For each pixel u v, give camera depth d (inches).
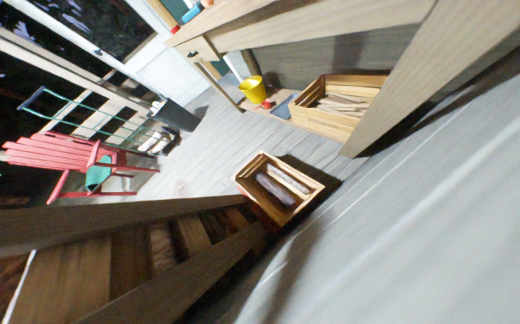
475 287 2.08
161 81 72.79
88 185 46.37
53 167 50.79
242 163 42.00
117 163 51.09
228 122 57.30
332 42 24.61
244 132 49.16
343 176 27.70
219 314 11.50
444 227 3.26
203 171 48.52
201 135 62.03
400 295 2.73
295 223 27.14
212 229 19.39
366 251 4.64
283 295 6.21
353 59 25.13
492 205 2.89
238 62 50.42
